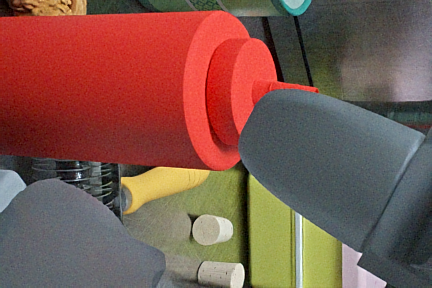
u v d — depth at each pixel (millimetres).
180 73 185
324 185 102
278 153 107
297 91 111
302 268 572
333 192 101
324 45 600
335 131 103
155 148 200
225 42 199
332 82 628
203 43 192
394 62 586
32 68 210
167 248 468
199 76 190
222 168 209
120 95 195
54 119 210
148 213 442
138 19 206
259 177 111
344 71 613
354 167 101
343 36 585
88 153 218
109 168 371
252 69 200
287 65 634
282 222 568
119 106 196
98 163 336
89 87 200
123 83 194
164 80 188
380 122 103
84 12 319
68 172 330
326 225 104
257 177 111
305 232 563
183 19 198
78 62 203
